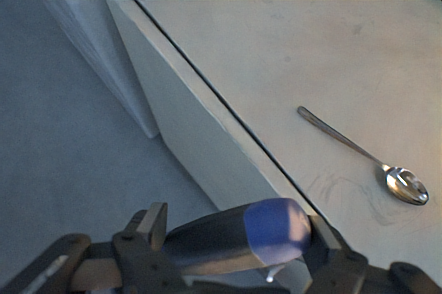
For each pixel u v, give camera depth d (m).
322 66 0.326
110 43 0.519
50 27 1.275
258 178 0.326
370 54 0.332
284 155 0.307
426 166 0.313
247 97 0.316
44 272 0.105
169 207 1.172
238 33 0.328
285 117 0.314
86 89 1.236
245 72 0.320
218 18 0.330
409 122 0.321
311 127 0.314
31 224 1.133
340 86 0.323
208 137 0.401
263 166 0.306
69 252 0.117
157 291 0.093
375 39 0.336
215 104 0.314
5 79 1.225
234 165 0.384
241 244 0.151
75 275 0.123
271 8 0.335
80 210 1.152
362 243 0.296
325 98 0.320
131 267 0.104
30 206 1.144
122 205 1.164
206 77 0.317
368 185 0.306
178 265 0.169
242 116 0.312
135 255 0.110
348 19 0.338
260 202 0.158
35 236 1.126
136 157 1.198
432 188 0.309
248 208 0.160
